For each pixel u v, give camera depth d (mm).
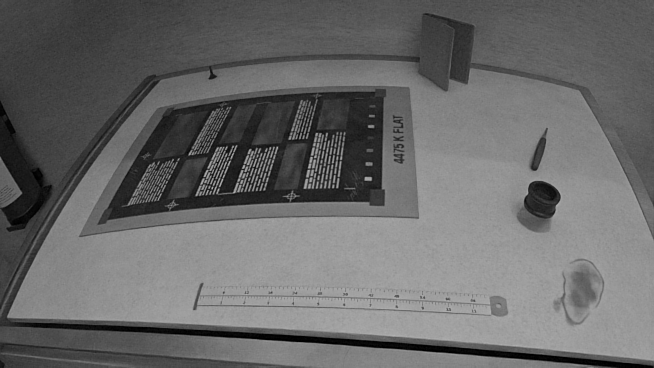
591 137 574
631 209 498
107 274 455
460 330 413
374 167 515
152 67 695
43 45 547
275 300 429
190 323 421
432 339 409
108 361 437
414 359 393
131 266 458
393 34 647
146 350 401
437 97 606
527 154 539
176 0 546
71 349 407
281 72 661
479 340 408
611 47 565
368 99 597
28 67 589
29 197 881
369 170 513
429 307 423
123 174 540
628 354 400
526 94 627
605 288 436
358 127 559
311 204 486
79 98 731
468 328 414
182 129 583
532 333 411
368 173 510
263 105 599
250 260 454
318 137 549
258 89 632
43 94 685
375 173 510
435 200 491
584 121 597
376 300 427
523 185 507
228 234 472
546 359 519
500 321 417
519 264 448
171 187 515
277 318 421
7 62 543
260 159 530
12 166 769
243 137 558
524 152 541
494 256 453
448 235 466
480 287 435
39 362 455
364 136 548
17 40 495
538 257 453
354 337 419
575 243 465
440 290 433
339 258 452
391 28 635
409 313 421
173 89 665
